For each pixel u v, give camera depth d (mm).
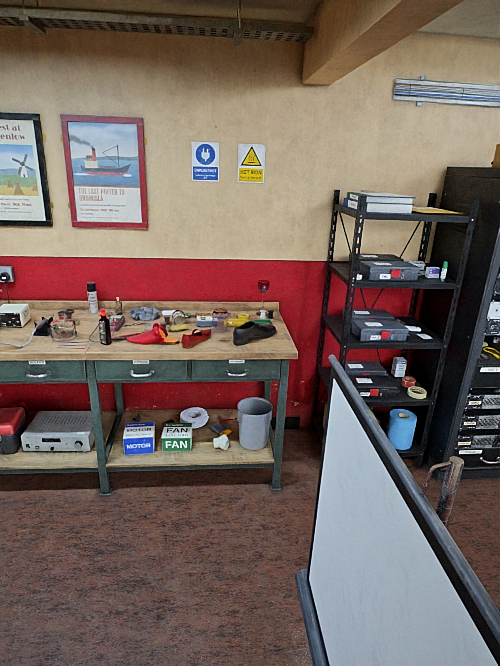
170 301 2610
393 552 632
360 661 766
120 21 1827
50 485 2427
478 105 2348
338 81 2258
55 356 1998
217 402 2911
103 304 2571
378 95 2300
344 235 2566
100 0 1926
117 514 2248
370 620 720
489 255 2084
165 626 1711
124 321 2387
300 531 2189
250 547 2086
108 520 2208
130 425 2461
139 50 2128
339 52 1598
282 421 2300
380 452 683
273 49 2178
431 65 2267
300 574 1215
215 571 1955
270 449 2482
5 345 2046
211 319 2379
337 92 2277
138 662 1581
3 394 2751
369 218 2084
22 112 2182
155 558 2007
